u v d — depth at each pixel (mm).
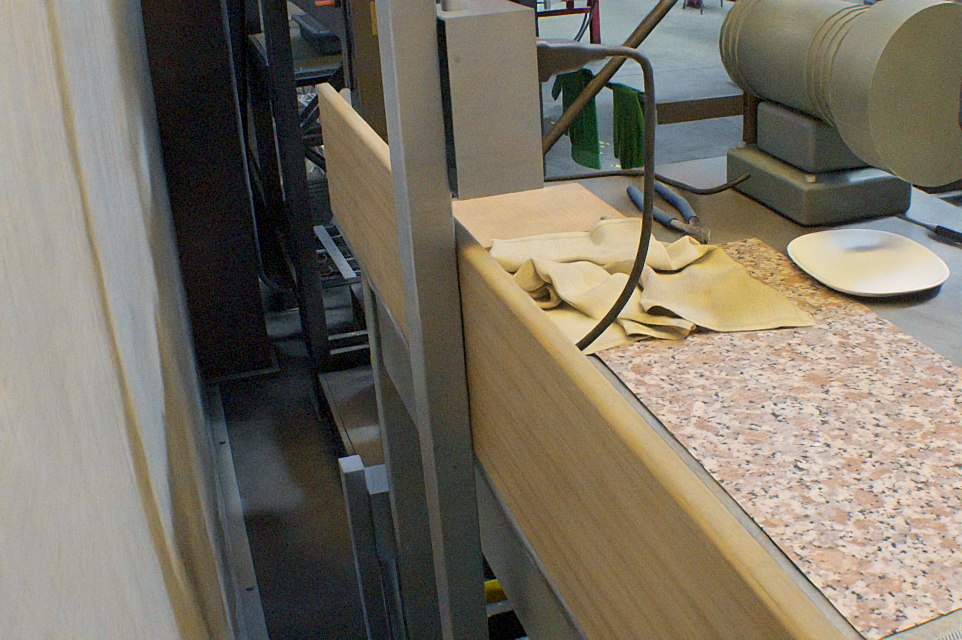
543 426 573
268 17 2269
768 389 807
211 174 2683
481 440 722
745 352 867
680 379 833
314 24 2843
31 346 336
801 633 333
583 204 1229
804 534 635
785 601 347
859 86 949
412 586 1442
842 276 989
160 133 2603
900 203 1151
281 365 2967
